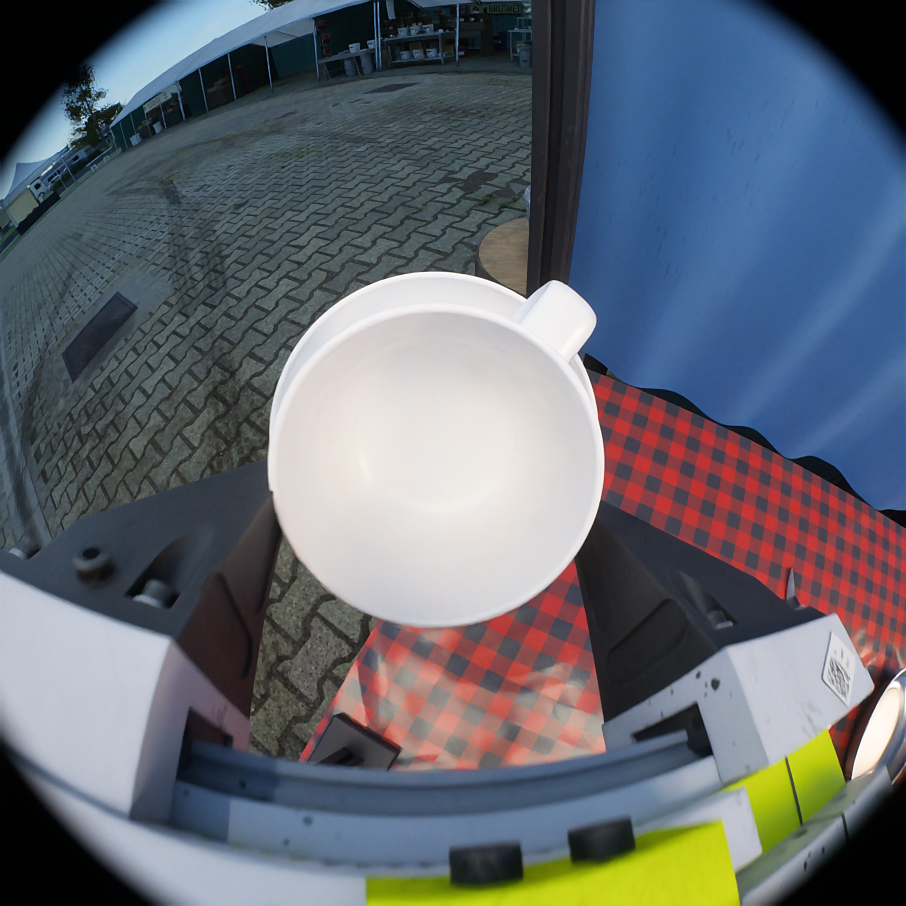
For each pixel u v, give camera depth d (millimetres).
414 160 2328
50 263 3367
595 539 88
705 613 60
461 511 119
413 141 2572
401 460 116
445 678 277
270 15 5570
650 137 190
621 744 60
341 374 83
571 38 123
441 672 279
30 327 2312
